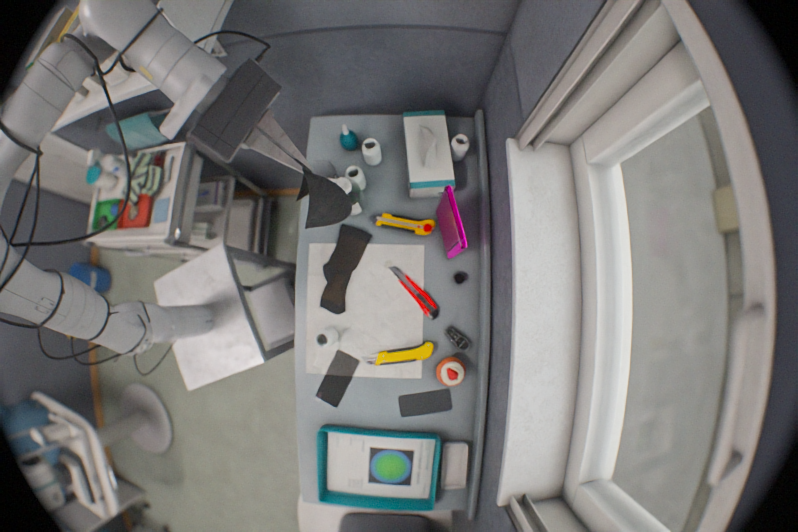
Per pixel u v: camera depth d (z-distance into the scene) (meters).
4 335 0.805
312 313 0.788
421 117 0.765
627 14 0.208
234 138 0.325
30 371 0.973
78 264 1.426
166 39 0.216
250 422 1.573
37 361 1.049
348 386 0.768
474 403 0.761
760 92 0.098
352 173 0.796
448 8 0.494
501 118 0.653
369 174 0.826
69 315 0.274
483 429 0.705
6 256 0.150
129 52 0.196
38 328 0.223
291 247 1.678
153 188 0.849
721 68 0.124
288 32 0.549
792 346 0.087
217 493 1.512
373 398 0.764
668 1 0.149
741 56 0.103
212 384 1.596
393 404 0.762
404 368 0.772
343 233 0.796
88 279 1.435
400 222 0.798
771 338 0.104
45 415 0.792
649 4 0.193
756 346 0.114
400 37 0.587
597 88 0.386
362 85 0.772
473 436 0.750
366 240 0.794
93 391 1.520
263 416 1.577
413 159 0.752
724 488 0.105
